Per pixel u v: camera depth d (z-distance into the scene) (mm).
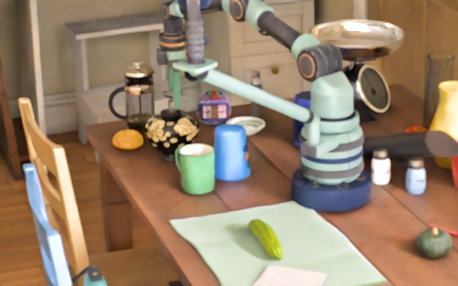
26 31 4912
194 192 2830
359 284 2407
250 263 2506
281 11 5060
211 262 2511
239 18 2869
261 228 2567
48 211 3073
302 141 2730
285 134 3179
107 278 3125
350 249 2546
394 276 2440
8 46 5218
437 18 4202
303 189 2733
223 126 2925
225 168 2903
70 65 5332
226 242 2596
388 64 4629
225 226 2672
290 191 2843
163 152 3001
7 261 4250
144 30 5083
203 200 2807
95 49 5344
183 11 3068
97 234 4438
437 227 2625
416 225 2656
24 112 3014
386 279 2430
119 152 3091
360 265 2482
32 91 4960
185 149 2861
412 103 3376
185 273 2476
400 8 4466
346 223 2675
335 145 2680
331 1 5042
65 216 2767
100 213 4607
